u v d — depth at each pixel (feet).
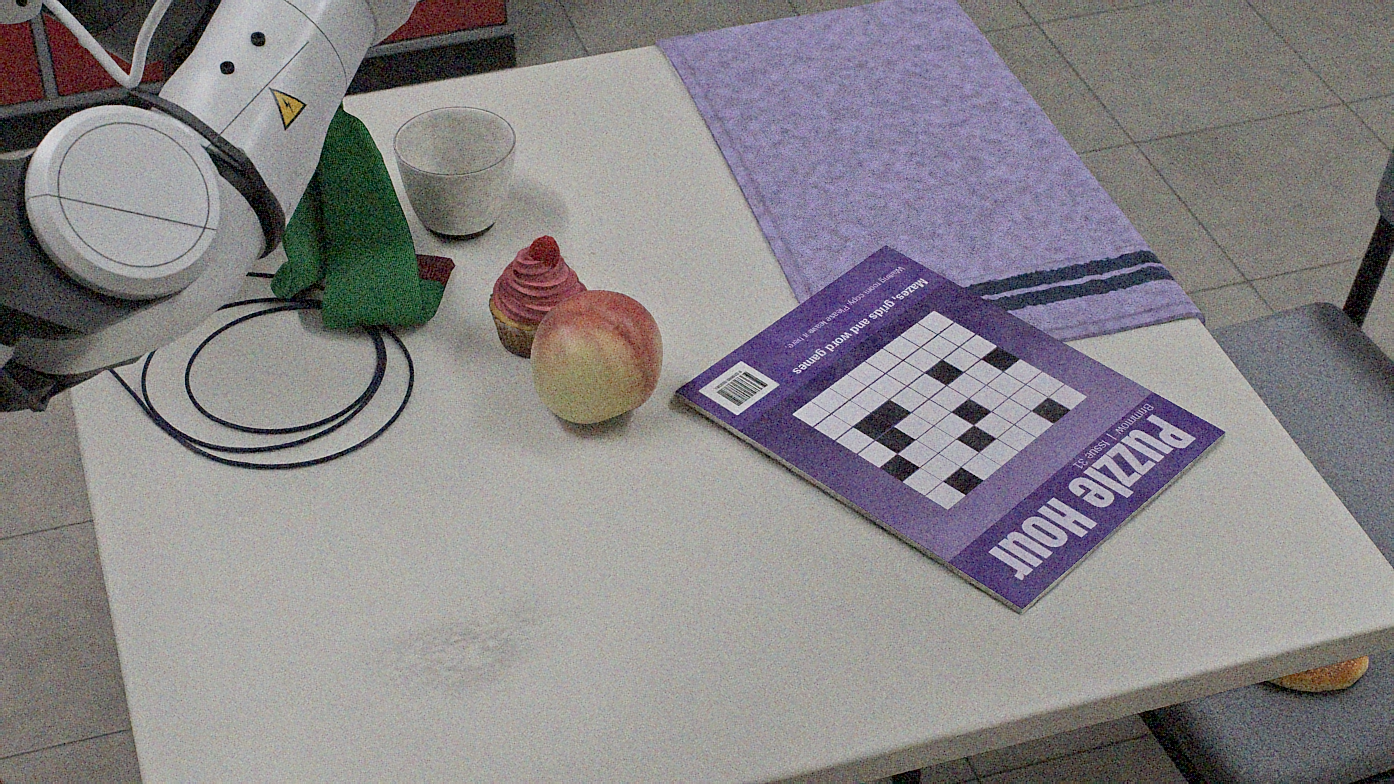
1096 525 4.570
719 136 5.602
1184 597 4.452
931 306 5.070
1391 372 6.300
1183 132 9.973
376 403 4.872
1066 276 5.191
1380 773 5.417
